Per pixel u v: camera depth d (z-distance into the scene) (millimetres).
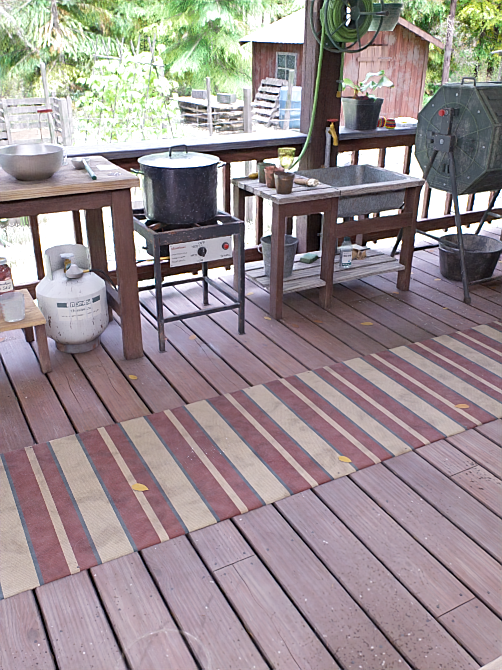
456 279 3754
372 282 3728
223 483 2063
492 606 1642
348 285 3682
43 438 2292
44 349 2674
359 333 3104
